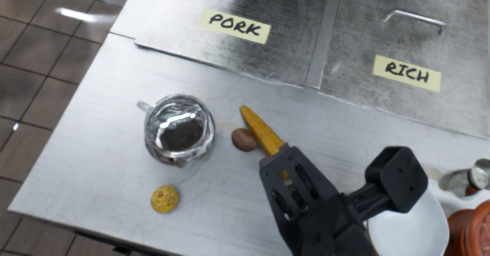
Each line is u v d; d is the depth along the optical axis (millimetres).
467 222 531
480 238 512
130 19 696
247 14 725
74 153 583
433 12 785
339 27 739
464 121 684
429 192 574
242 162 609
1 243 1175
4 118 1333
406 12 733
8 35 1469
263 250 557
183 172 591
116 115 616
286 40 710
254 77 675
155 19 695
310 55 703
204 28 700
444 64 732
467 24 783
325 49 720
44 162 572
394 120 674
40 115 1353
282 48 702
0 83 1384
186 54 672
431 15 781
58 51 1467
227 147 616
